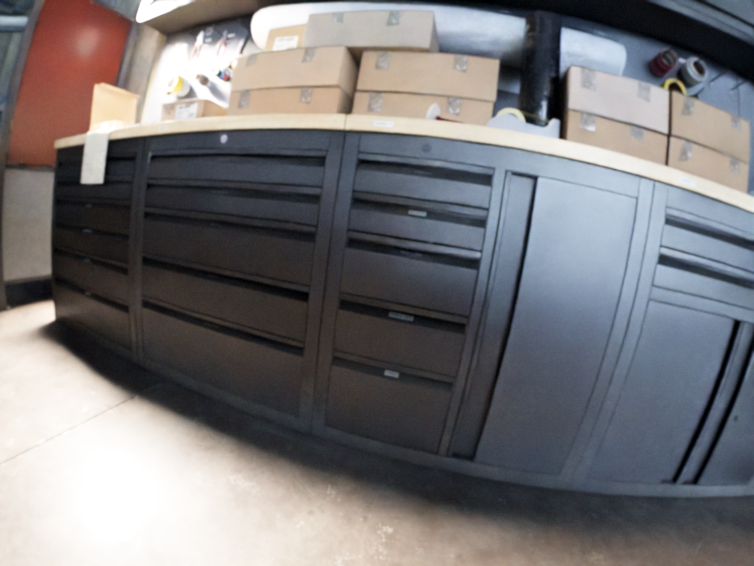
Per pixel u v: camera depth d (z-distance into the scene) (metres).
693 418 0.708
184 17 1.356
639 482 0.748
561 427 0.788
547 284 0.752
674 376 0.694
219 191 0.941
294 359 0.942
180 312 1.054
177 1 1.232
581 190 0.701
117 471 0.614
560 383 0.775
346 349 0.898
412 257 0.825
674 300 0.674
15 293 1.457
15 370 0.807
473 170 0.756
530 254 0.753
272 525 0.607
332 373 0.919
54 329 1.198
